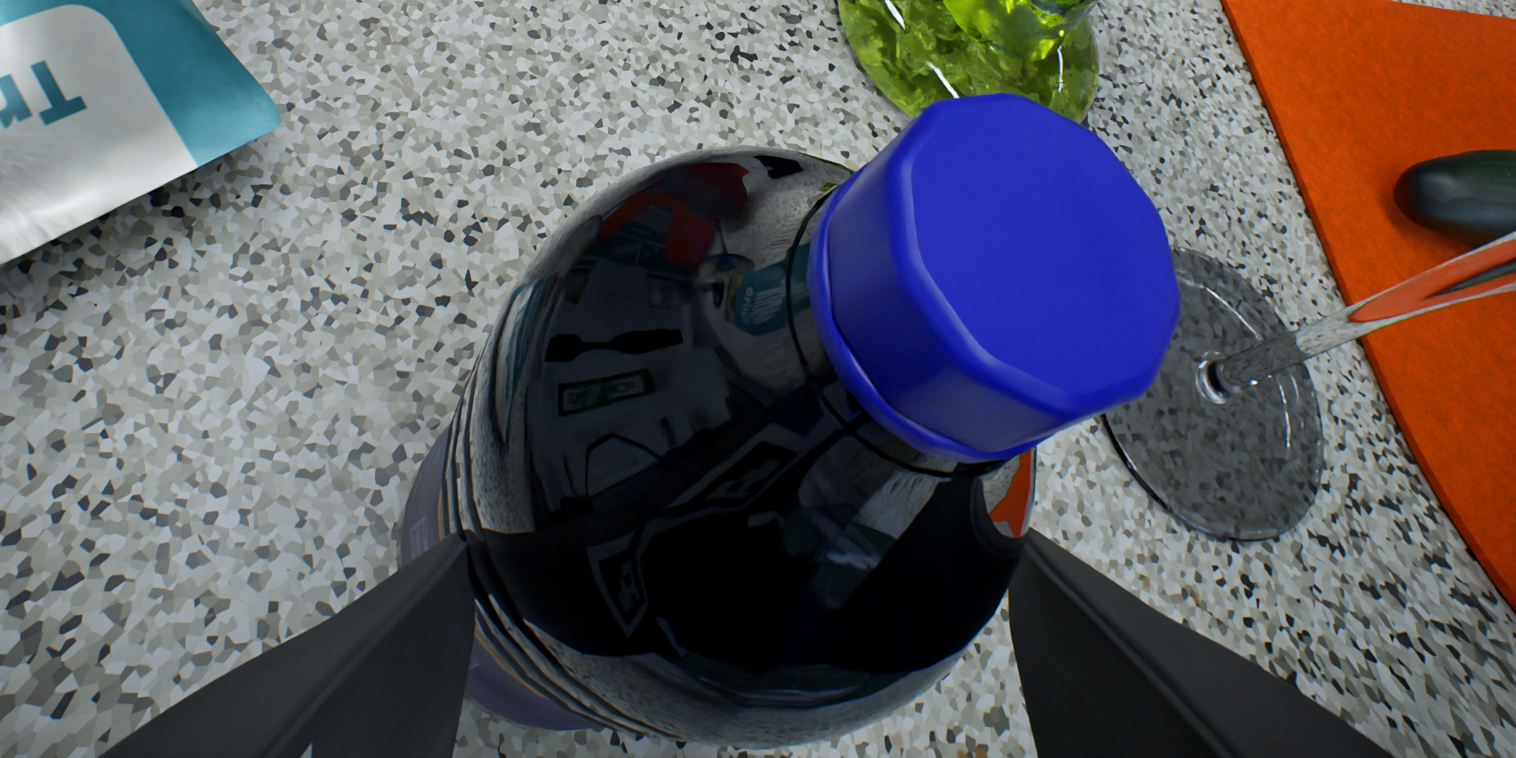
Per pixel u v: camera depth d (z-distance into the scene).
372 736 0.083
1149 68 0.332
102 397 0.185
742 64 0.278
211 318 0.200
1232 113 0.333
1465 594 0.259
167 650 0.167
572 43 0.264
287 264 0.211
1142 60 0.333
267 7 0.242
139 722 0.162
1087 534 0.234
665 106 0.263
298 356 0.201
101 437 0.181
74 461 0.178
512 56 0.256
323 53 0.240
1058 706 0.094
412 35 0.250
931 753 0.196
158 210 0.208
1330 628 0.240
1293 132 0.334
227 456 0.187
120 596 0.169
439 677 0.099
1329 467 0.267
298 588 0.178
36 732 0.160
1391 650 0.243
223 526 0.180
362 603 0.092
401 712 0.089
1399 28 0.392
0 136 0.178
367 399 0.201
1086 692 0.087
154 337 0.194
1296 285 0.300
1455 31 0.405
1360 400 0.283
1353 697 0.233
